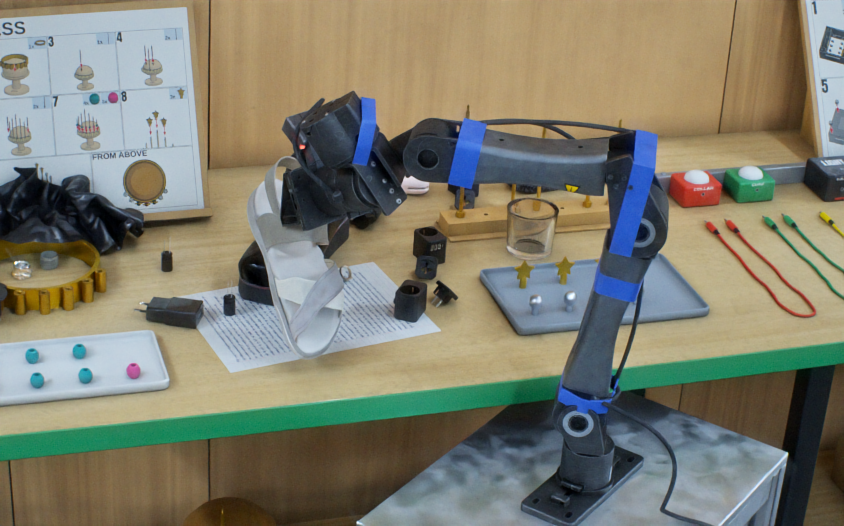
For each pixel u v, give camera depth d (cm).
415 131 199.7
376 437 305.3
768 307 241.9
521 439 226.9
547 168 196.1
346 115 197.6
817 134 284.7
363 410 215.8
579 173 195.8
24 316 228.0
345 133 198.5
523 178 197.1
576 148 197.3
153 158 253.8
